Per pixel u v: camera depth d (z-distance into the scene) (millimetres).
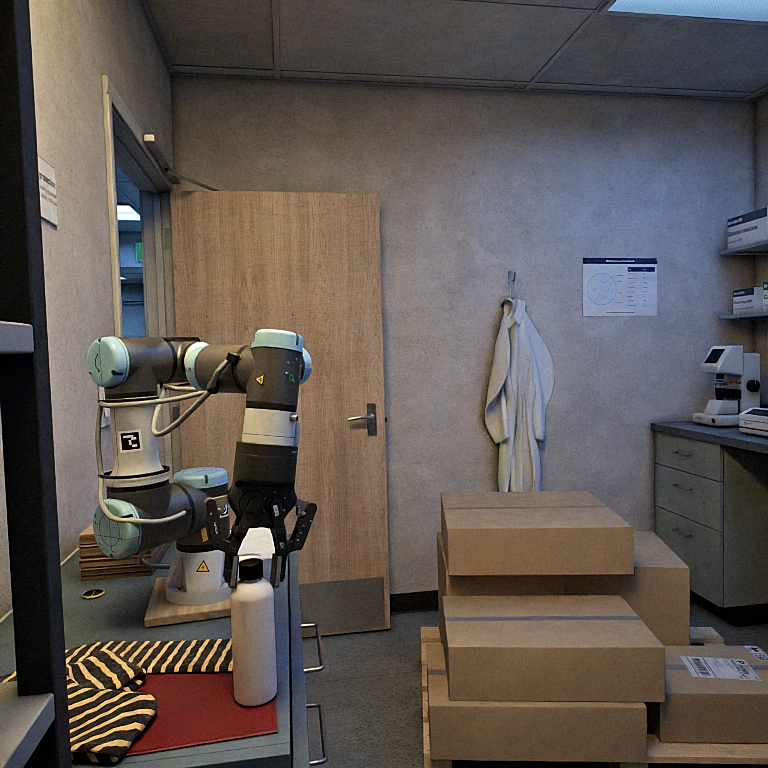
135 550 859
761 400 3197
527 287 3012
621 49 2583
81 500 1352
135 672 743
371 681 2371
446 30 2390
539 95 2975
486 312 2984
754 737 1726
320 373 2692
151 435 892
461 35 2431
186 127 2717
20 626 414
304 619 2732
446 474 2990
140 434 877
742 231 3002
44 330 424
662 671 1667
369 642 2690
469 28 2380
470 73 2768
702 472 2799
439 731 1692
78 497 1334
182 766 601
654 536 2338
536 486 2932
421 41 2470
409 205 2897
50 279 1217
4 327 365
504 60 2652
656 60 2691
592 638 1724
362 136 2845
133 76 1992
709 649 1971
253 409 706
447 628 1811
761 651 1949
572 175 3022
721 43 2554
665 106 3085
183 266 2576
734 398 2973
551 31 2419
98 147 1575
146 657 804
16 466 408
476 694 1702
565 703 1683
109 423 1566
